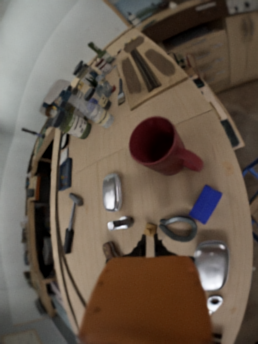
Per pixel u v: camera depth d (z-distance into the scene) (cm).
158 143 25.0
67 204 49.1
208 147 19.2
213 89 94.9
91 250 33.5
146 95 30.4
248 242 11.1
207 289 11.1
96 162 40.2
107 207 29.2
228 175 16.1
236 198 14.5
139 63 35.6
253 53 37.9
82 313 30.3
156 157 25.7
